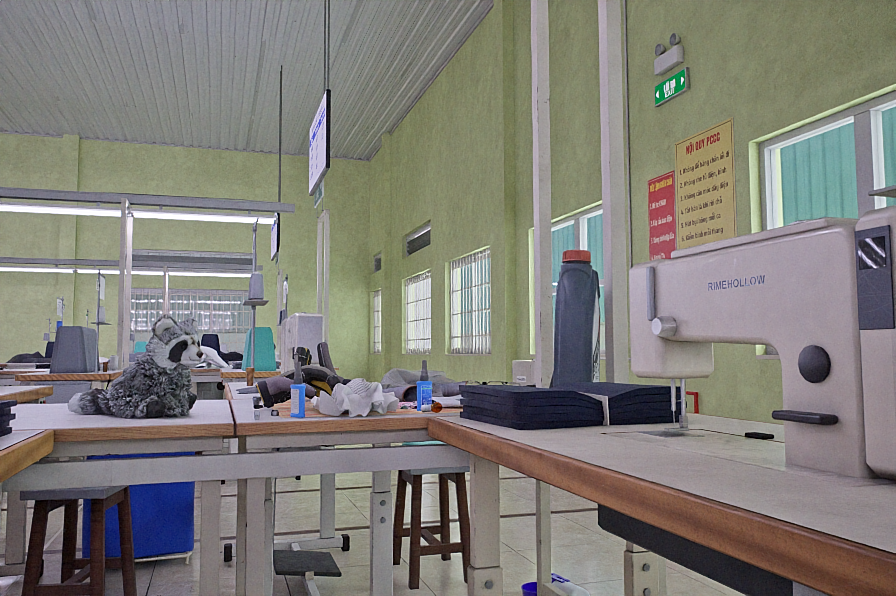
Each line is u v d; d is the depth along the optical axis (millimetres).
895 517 563
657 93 5013
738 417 4222
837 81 3586
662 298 1070
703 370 1091
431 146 10482
